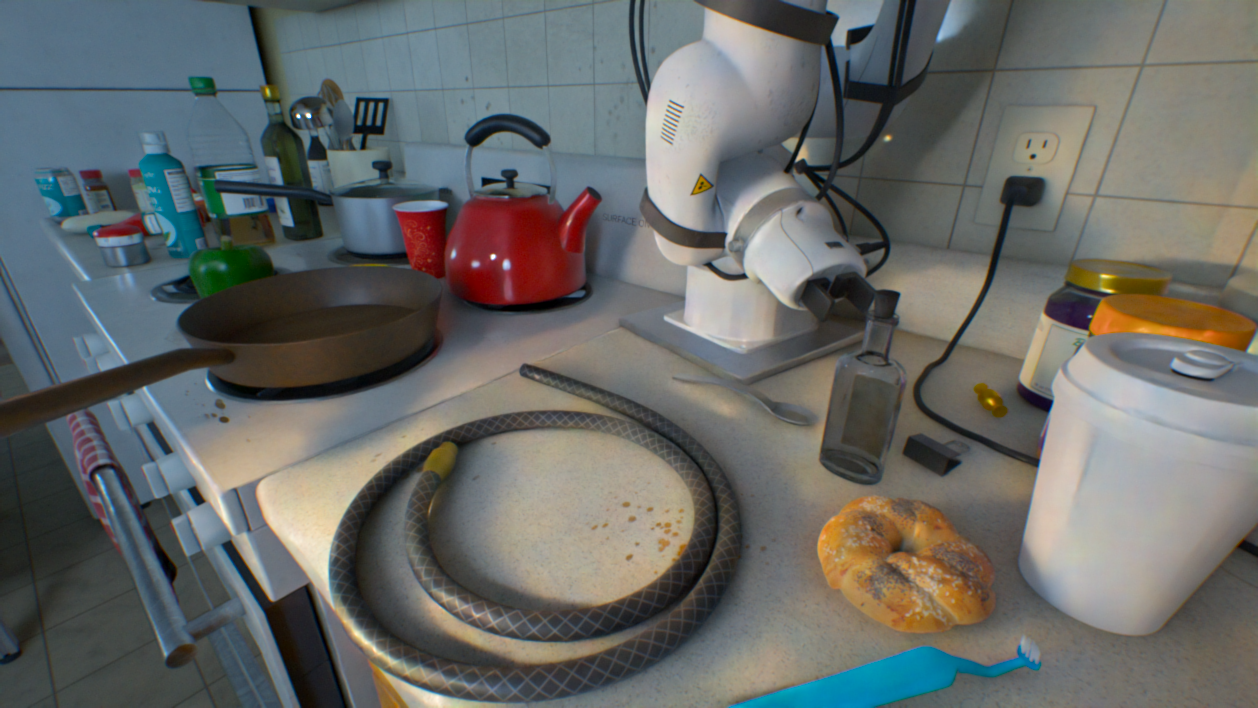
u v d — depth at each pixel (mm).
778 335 595
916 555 297
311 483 396
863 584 286
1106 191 509
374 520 360
